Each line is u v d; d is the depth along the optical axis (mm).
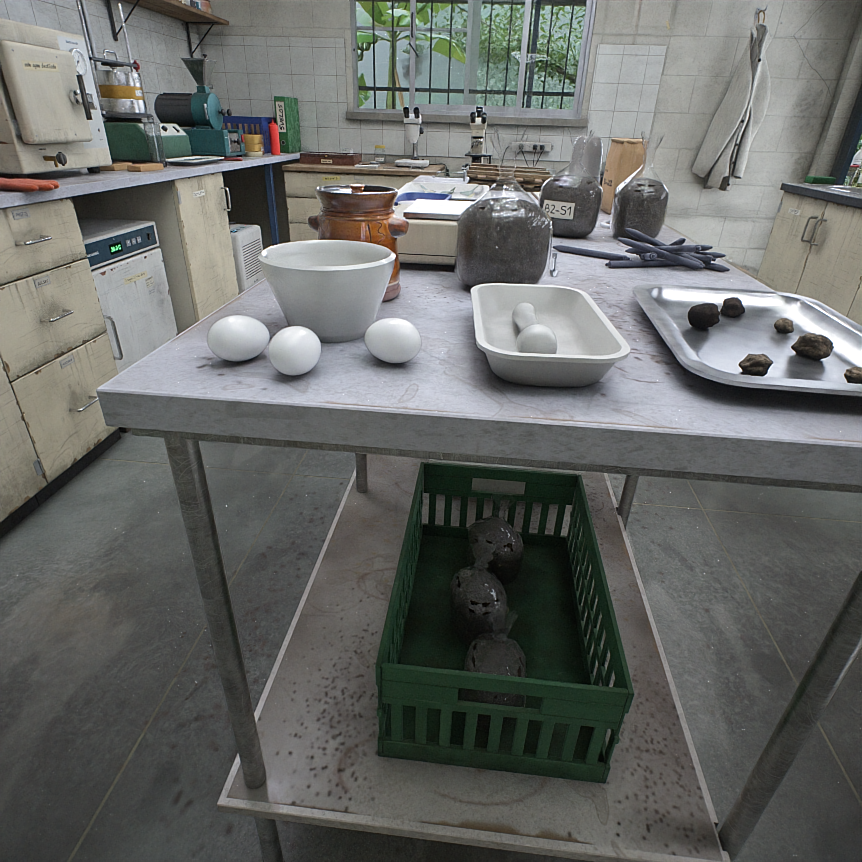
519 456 438
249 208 4031
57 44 1751
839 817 1018
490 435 431
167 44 3235
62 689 1196
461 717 859
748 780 677
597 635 872
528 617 1038
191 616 1381
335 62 3558
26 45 1581
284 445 489
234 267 2844
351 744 827
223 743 1104
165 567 1528
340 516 1300
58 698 1178
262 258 525
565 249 989
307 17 3462
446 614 1038
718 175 3493
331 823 741
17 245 1520
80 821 975
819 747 1133
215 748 1094
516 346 509
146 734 1115
